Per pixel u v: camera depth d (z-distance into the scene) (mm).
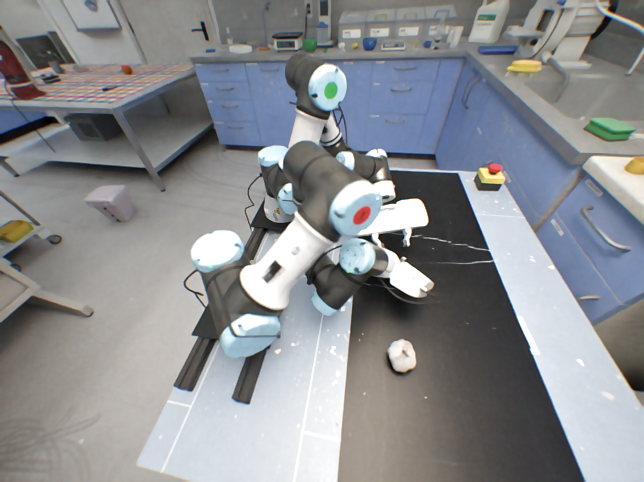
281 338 556
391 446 417
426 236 752
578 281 715
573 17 1163
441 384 477
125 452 998
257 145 2659
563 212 796
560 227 801
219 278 396
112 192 1887
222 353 540
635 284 572
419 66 1890
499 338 531
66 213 2153
